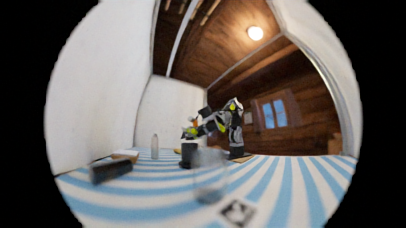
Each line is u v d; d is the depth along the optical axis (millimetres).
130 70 301
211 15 283
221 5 188
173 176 209
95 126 130
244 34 478
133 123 548
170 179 187
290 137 821
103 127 178
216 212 77
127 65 252
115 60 145
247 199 97
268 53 614
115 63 153
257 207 68
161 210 70
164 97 840
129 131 470
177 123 889
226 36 554
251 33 383
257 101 1480
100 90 126
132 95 452
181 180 191
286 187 83
